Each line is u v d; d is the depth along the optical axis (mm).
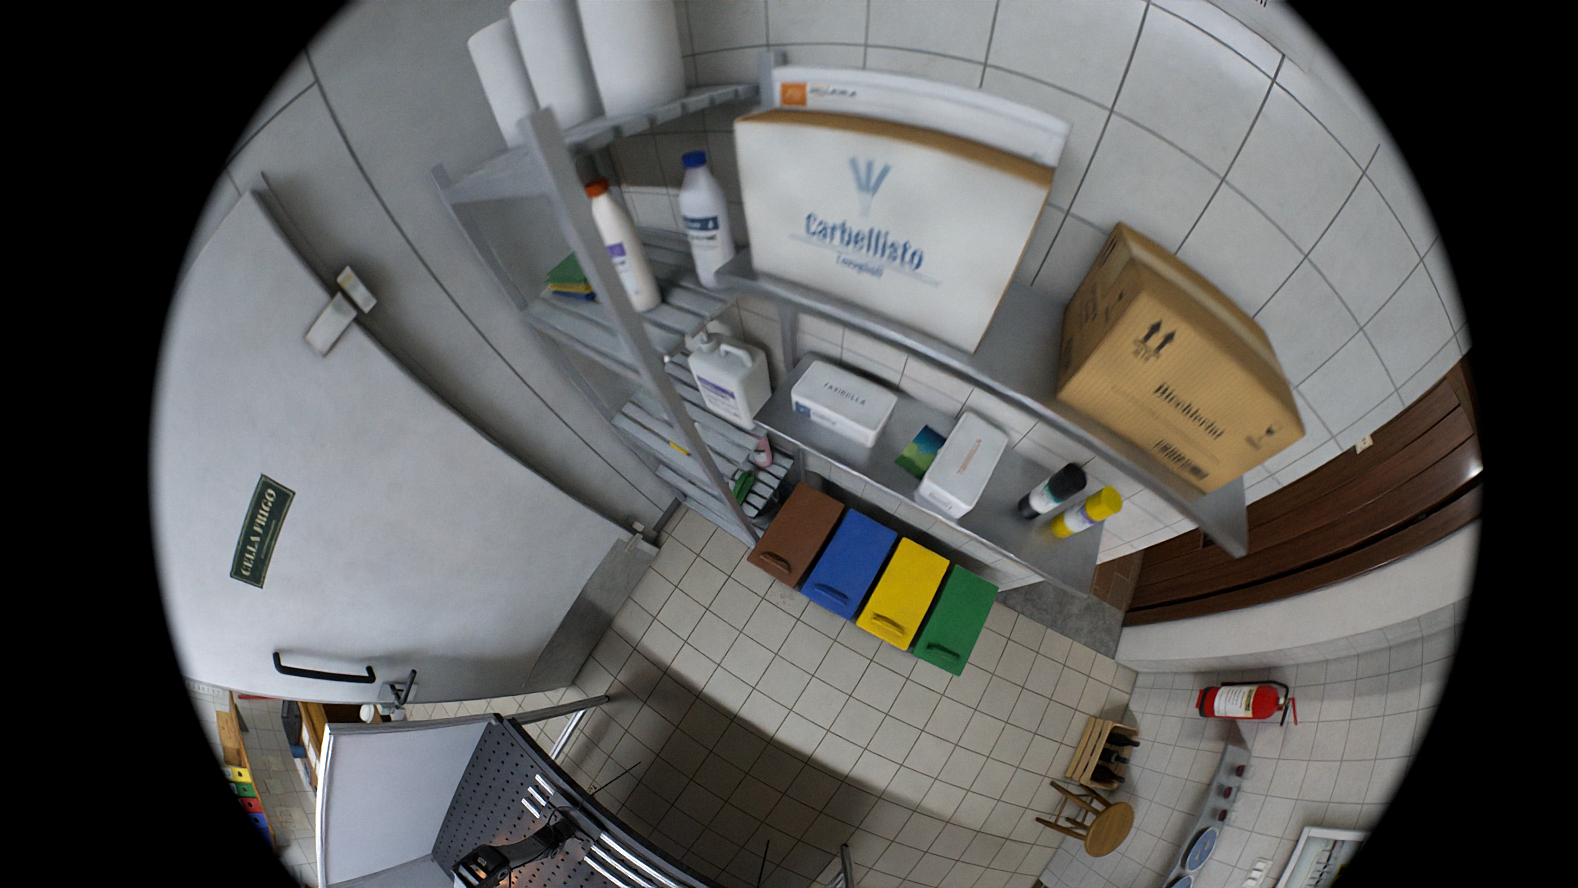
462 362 566
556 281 561
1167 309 191
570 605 1227
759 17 234
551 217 580
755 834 1140
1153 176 207
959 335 351
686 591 1680
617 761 1267
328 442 276
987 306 302
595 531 1216
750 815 1191
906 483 708
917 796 1230
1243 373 171
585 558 1219
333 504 306
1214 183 158
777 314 801
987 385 354
